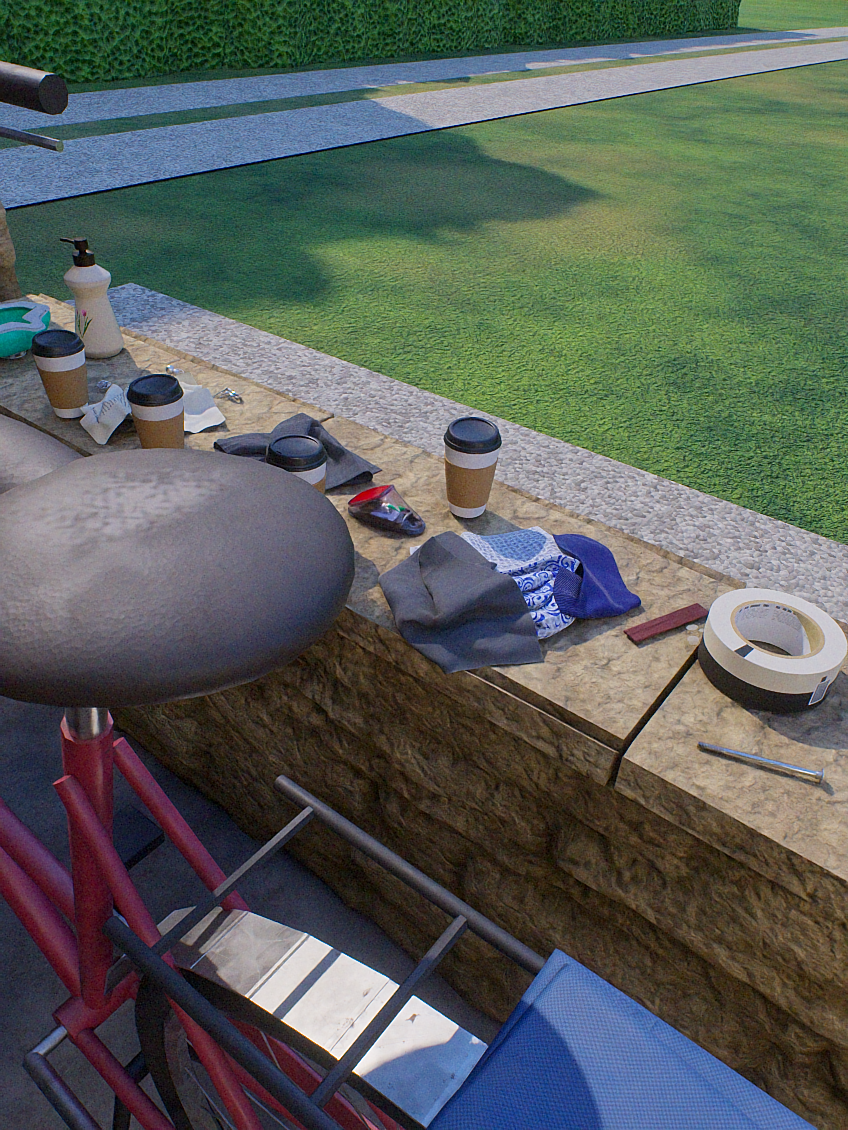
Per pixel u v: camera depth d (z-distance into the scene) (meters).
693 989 0.854
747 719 0.769
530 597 0.847
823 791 0.706
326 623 0.331
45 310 1.346
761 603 0.826
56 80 0.707
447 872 1.031
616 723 0.759
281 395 1.274
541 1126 0.359
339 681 0.995
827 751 0.742
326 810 0.496
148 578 0.314
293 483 0.387
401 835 1.052
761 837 0.672
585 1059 0.385
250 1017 0.506
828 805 0.694
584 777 0.801
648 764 0.723
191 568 0.320
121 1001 0.851
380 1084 0.413
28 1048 1.080
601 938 0.904
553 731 0.766
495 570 0.885
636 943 0.885
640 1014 0.403
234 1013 0.523
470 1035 0.430
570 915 0.919
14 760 1.449
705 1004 0.852
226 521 0.344
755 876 0.716
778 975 0.749
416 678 0.888
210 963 0.511
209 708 1.235
